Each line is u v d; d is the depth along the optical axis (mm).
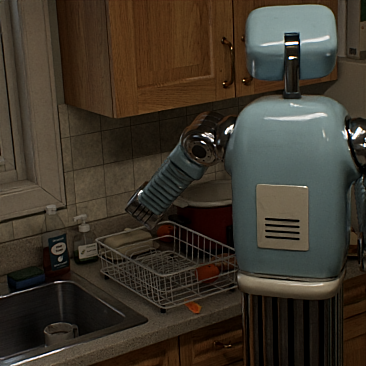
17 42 2616
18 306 2574
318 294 1836
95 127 2780
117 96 2437
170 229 2904
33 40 2599
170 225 2934
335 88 2906
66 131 2727
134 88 2462
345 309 2712
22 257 2723
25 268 2654
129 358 2301
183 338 2386
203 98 2598
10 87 2671
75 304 2628
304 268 1846
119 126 2827
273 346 1911
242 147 1818
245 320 1927
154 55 2476
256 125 1798
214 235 2725
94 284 2600
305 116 1768
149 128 2890
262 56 1802
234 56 2628
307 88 3022
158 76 2502
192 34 2530
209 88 2602
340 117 1798
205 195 2902
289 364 1930
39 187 2716
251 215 1849
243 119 1814
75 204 2800
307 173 1782
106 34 2403
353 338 2772
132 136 2861
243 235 1871
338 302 1916
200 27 2541
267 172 1809
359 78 2806
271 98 1851
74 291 2621
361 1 2808
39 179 2709
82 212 2820
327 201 1792
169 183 2047
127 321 2340
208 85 2597
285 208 1816
